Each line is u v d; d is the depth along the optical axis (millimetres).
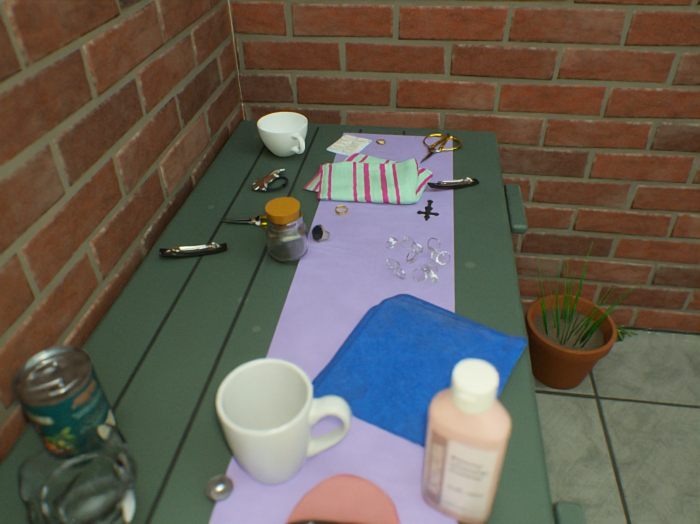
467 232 873
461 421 431
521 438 579
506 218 905
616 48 1129
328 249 841
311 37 1199
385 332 692
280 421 572
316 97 1275
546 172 1308
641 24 1093
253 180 1011
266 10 1176
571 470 1215
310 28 1185
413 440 572
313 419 499
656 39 1106
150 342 693
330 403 497
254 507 523
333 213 919
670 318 1513
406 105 1256
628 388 1389
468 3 1116
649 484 1186
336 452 568
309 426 506
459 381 415
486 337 684
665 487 1180
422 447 571
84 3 695
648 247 1393
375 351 667
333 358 661
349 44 1196
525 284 1514
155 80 891
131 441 582
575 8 1095
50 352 549
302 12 1167
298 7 1162
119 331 710
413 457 562
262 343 690
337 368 647
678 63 1129
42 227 652
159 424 598
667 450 1250
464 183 983
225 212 927
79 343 737
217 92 1162
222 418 480
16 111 595
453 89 1220
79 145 708
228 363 665
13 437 627
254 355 675
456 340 679
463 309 734
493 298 750
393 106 1266
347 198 939
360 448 571
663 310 1504
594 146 1254
